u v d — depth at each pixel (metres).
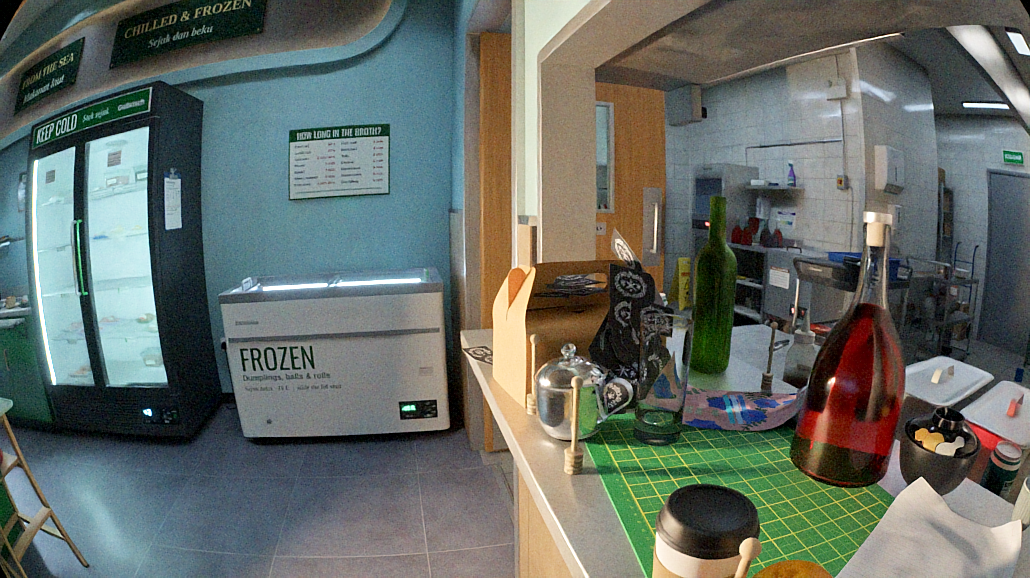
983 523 0.260
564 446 0.556
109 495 1.520
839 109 3.407
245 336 2.149
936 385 0.608
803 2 0.517
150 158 1.791
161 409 2.047
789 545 0.334
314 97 2.563
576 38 0.793
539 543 1.129
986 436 0.422
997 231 3.359
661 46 0.845
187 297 2.290
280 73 2.470
